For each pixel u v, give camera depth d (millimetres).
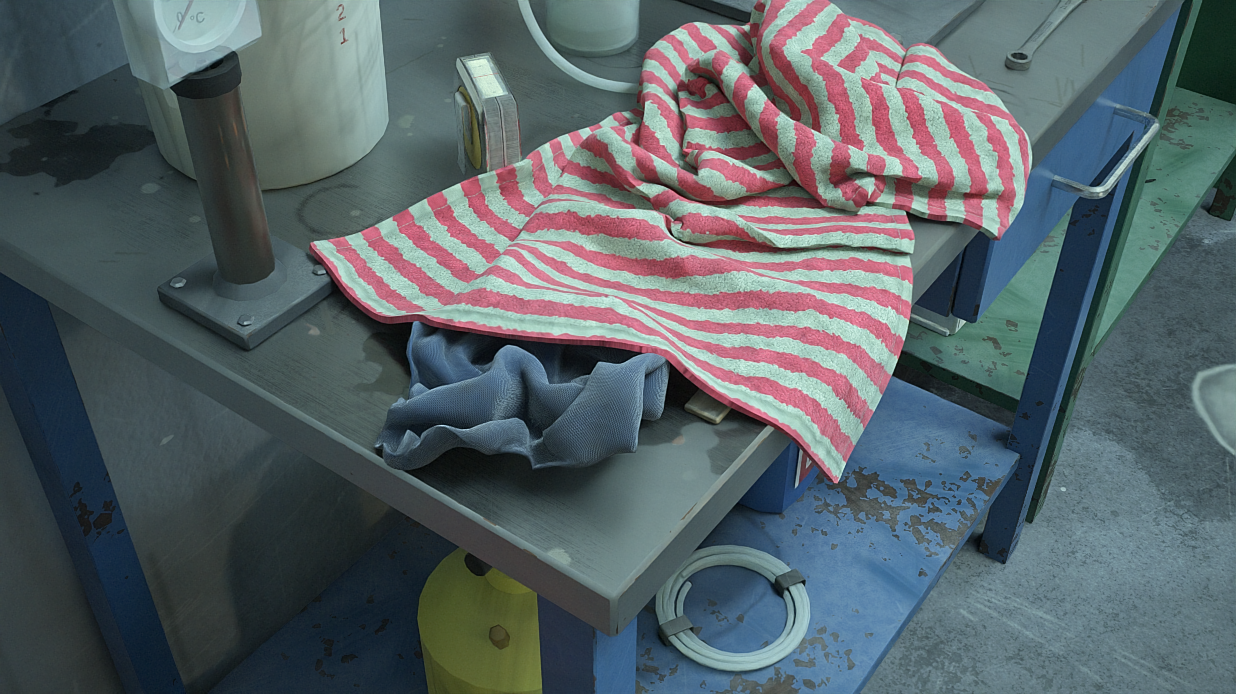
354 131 919
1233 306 2225
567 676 748
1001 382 1784
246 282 804
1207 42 2349
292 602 1529
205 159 747
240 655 1487
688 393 765
